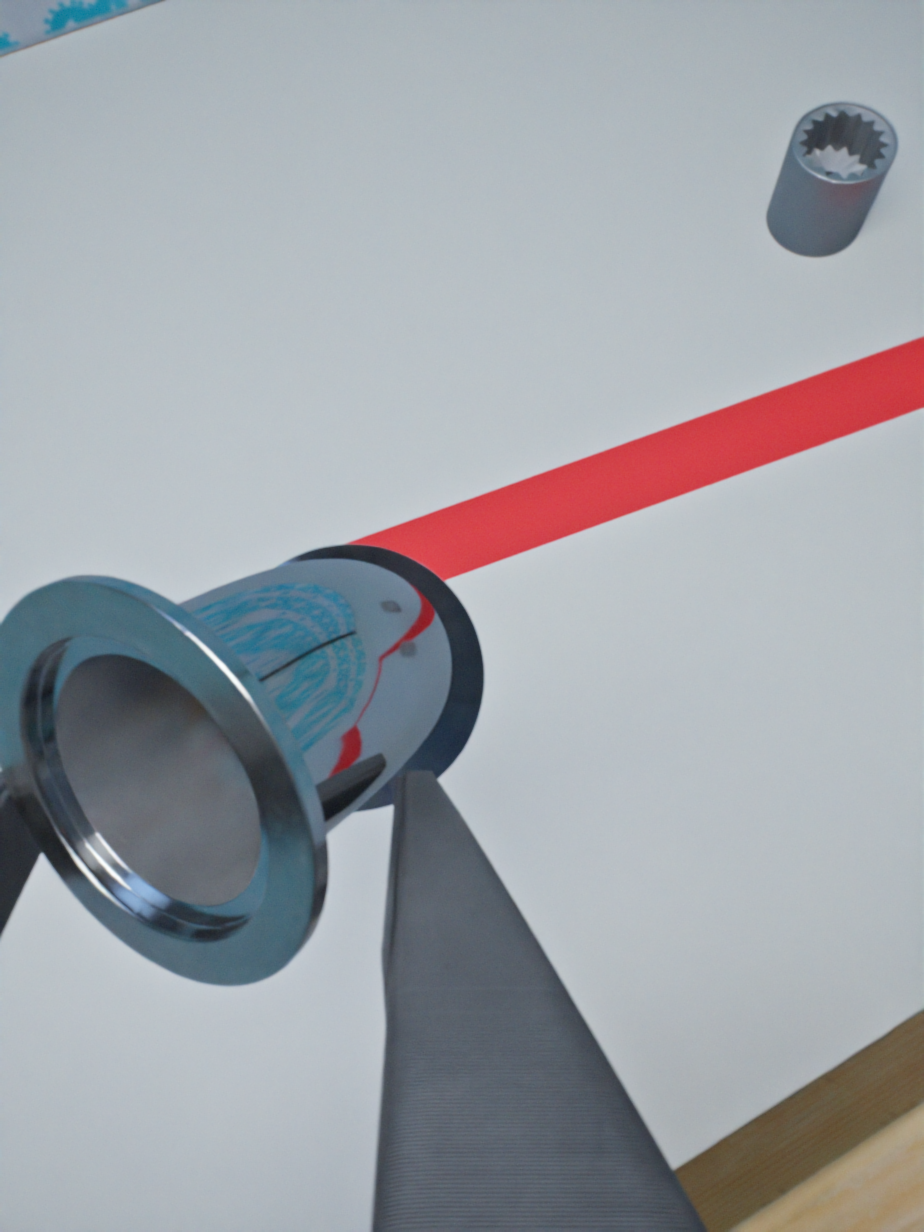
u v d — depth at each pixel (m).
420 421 0.440
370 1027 0.360
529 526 0.418
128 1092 0.361
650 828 0.373
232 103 0.511
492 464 0.429
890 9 0.490
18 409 0.462
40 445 0.455
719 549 0.407
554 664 0.397
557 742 0.387
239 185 0.493
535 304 0.454
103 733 0.129
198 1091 0.358
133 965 0.375
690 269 0.452
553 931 0.365
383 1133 0.086
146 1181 0.350
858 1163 0.257
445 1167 0.081
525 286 0.457
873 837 0.364
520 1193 0.079
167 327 0.469
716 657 0.392
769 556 0.404
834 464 0.414
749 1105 0.340
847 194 0.407
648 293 0.450
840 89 0.477
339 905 0.375
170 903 0.121
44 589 0.107
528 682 0.396
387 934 0.106
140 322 0.472
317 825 0.099
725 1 0.502
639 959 0.359
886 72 0.477
